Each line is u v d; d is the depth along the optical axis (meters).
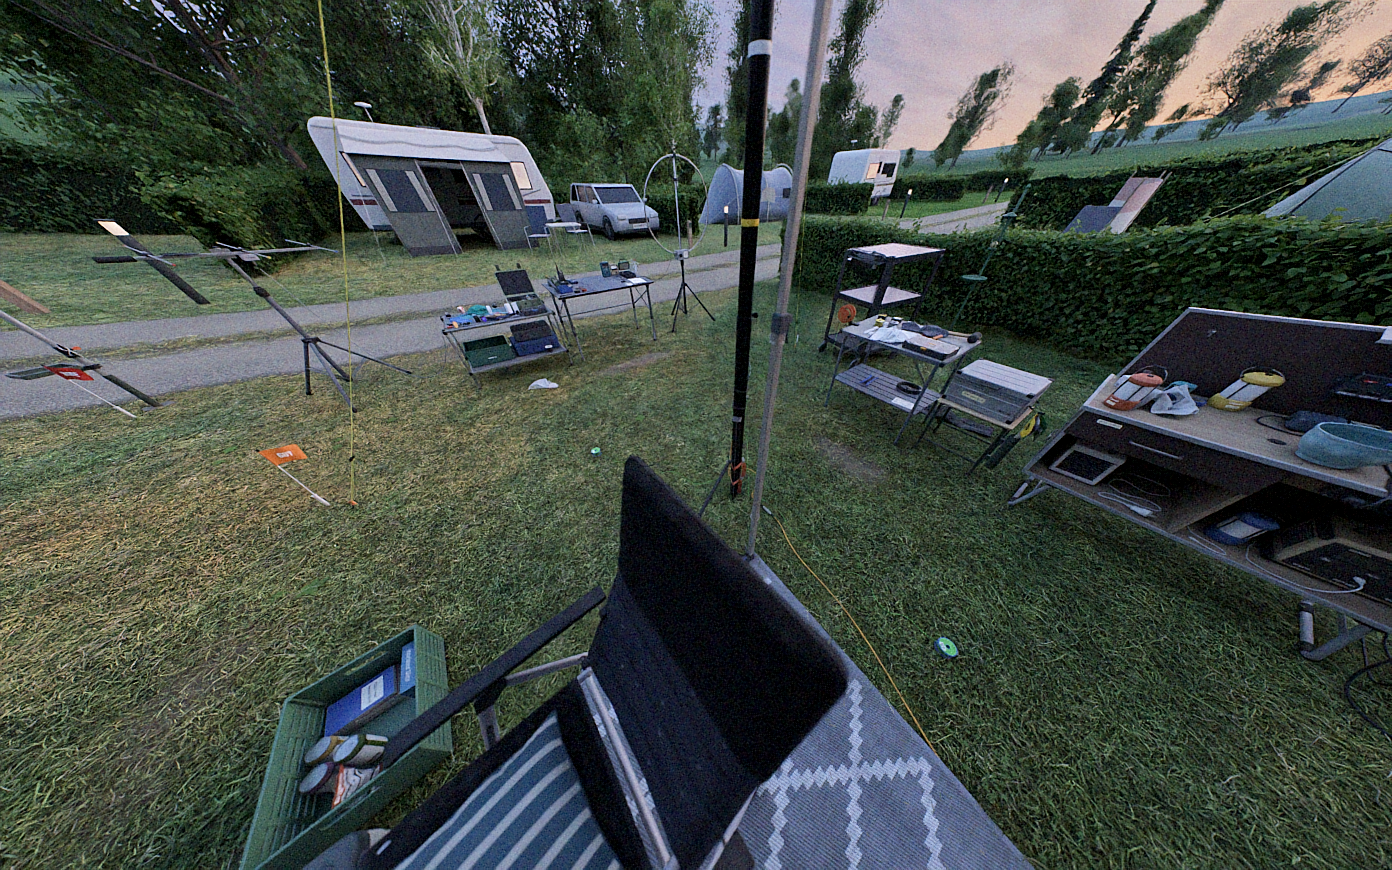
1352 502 1.118
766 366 3.405
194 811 1.094
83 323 4.349
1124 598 1.522
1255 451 1.227
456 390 3.108
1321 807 1.086
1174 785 1.088
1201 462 1.307
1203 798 1.078
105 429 2.661
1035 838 1.004
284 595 1.596
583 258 8.350
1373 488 1.095
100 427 2.685
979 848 0.985
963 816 1.026
